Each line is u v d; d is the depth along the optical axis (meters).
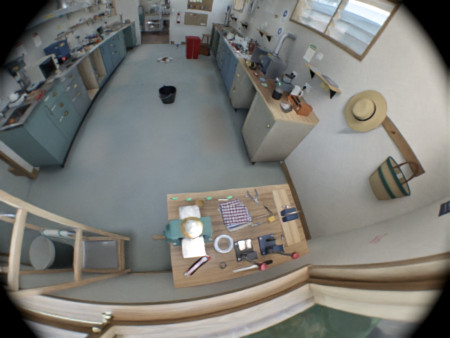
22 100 0.801
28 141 0.894
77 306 0.286
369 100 0.786
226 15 3.485
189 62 3.464
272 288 0.477
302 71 1.541
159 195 1.644
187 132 2.182
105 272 0.985
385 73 0.663
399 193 0.647
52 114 1.112
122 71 2.786
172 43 4.141
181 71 3.119
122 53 2.878
